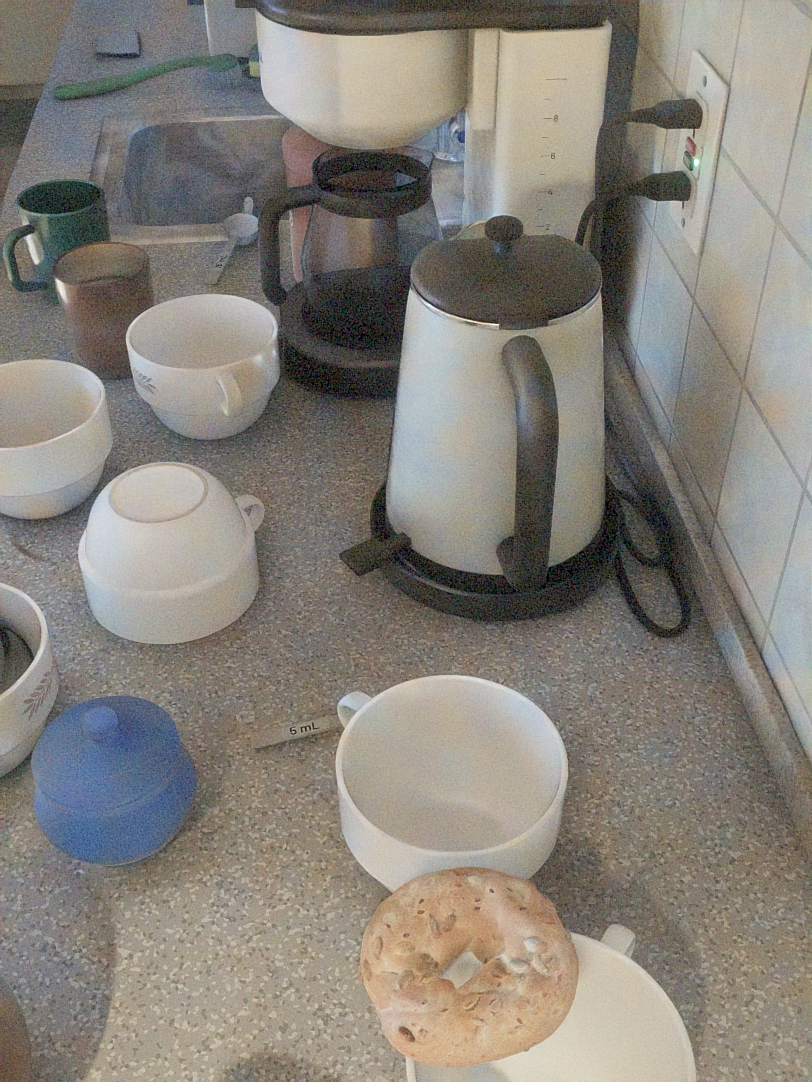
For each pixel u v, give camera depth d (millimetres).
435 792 693
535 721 647
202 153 1536
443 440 758
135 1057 584
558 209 925
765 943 629
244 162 1548
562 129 885
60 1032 594
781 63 656
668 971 617
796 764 682
